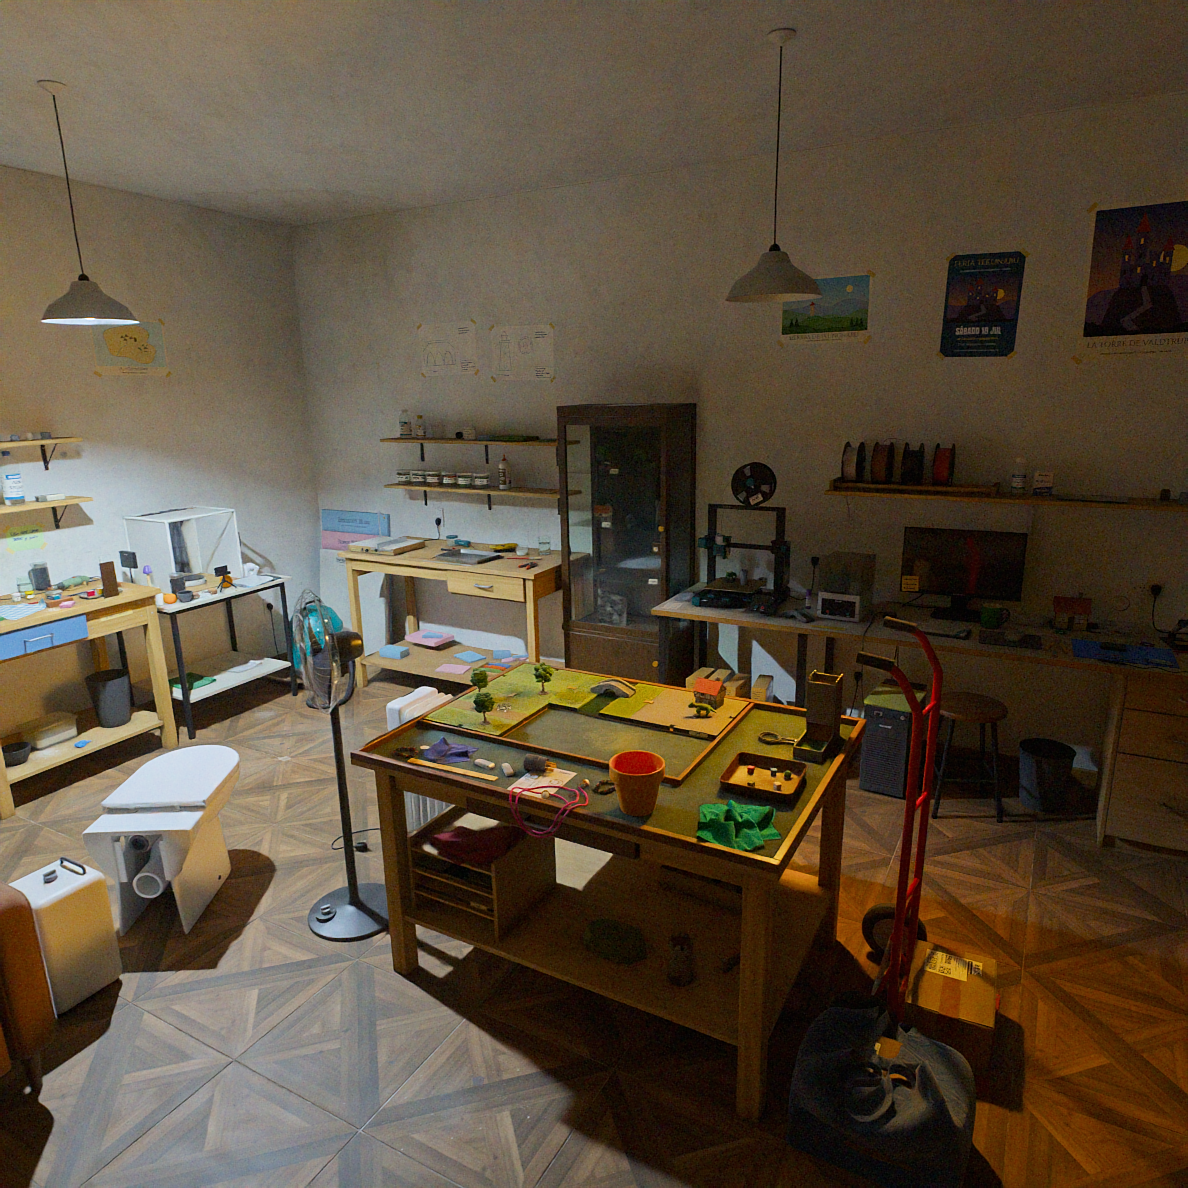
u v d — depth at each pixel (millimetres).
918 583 3813
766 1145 2059
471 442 4797
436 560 4714
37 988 2170
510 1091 2231
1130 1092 2188
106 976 2622
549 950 2448
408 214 4902
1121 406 3422
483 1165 2023
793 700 4427
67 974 2512
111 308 3076
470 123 3405
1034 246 3440
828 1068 1971
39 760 3912
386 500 5506
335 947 2816
